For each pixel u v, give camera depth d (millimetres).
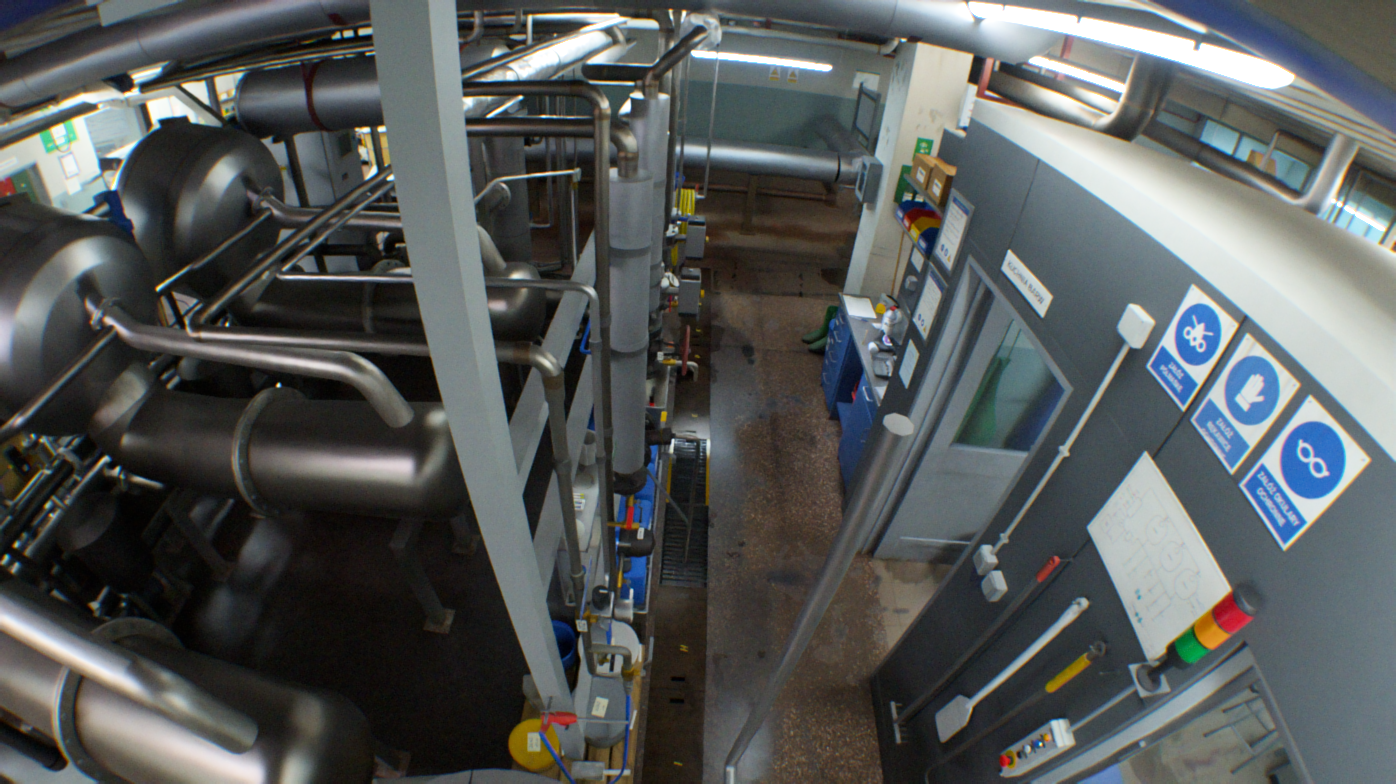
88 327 1873
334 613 2789
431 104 382
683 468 3908
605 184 911
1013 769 1306
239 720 1148
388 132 395
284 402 2359
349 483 2156
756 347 5090
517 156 4419
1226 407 861
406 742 2305
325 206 4039
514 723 2460
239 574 2870
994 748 1510
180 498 2479
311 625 2706
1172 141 3361
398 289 3242
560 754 2273
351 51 1878
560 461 781
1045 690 1295
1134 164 1482
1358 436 553
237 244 2956
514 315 3219
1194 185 1467
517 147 4372
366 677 2532
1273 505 719
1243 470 804
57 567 2362
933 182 3089
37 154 4118
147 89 1887
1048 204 1547
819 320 5539
